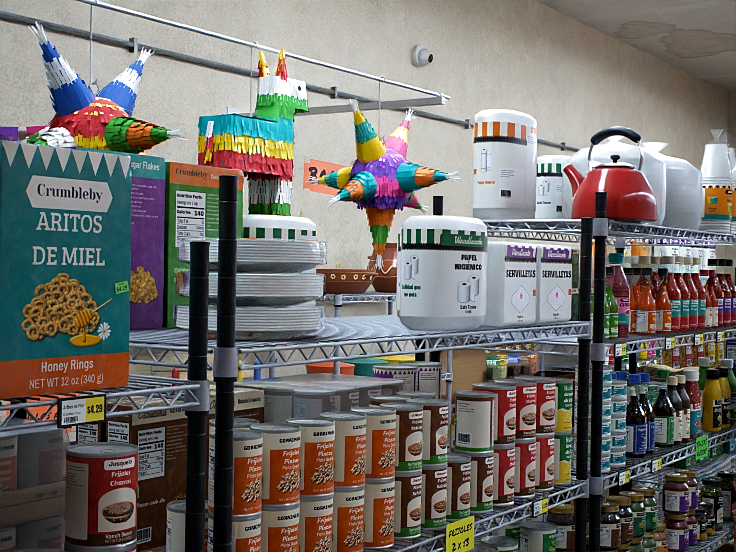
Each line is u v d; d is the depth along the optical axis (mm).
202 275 1443
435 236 1980
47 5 3654
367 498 1823
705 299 3130
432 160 5666
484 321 2107
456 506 2037
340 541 1751
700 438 3066
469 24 5952
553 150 6836
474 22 5996
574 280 3164
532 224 2846
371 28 5195
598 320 2504
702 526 3162
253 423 1670
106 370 1329
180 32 4162
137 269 1841
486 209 2772
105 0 3858
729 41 7643
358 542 1765
